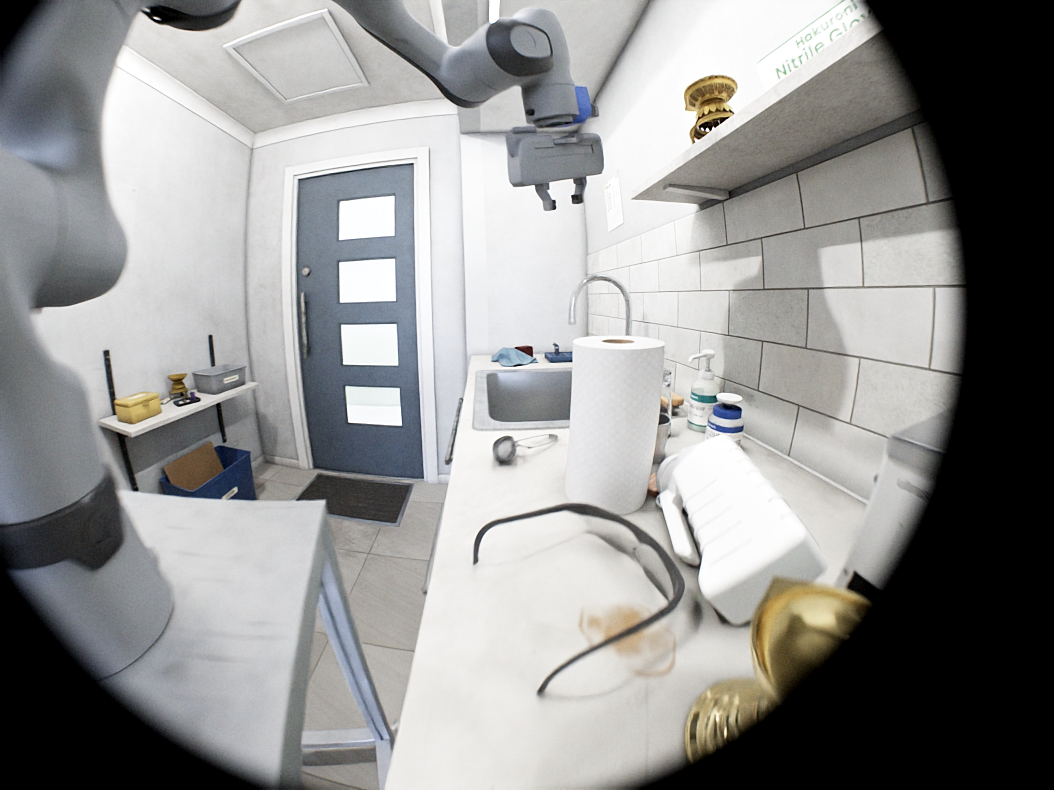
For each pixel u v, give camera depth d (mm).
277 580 216
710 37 424
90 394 812
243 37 943
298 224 1864
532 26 307
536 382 1152
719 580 149
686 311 686
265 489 1609
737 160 365
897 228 168
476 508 378
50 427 105
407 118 1739
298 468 1906
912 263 153
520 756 85
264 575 219
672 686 108
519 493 407
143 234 1100
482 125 1431
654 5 566
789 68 193
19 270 89
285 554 253
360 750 358
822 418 283
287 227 1831
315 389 1897
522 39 309
